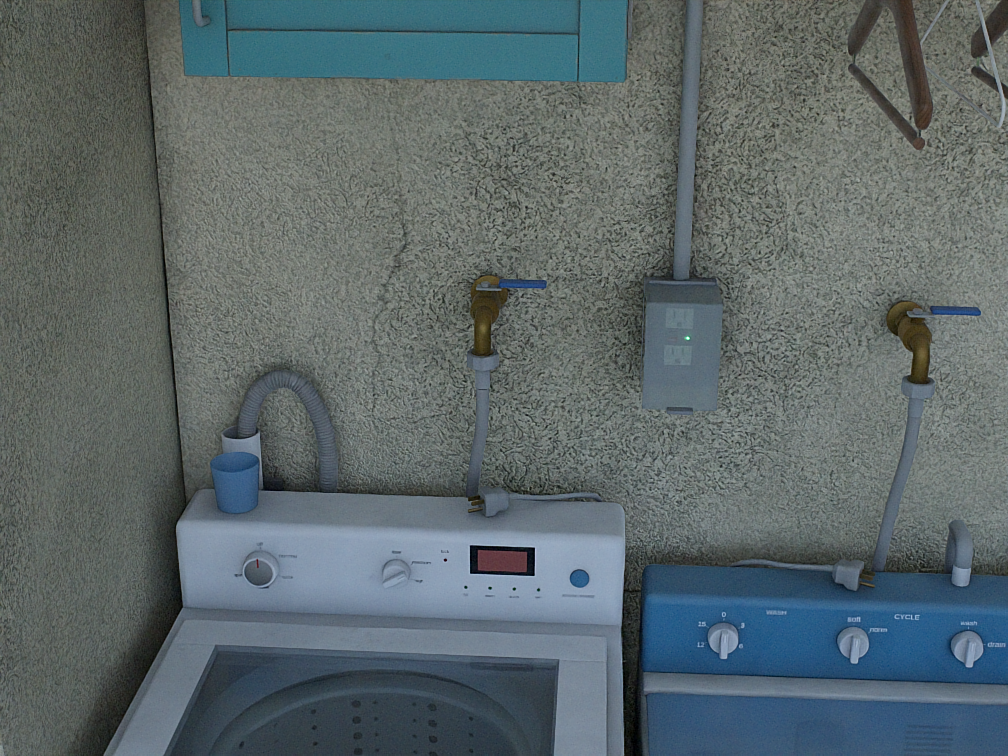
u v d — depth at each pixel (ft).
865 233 5.683
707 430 6.041
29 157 4.476
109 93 5.211
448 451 6.157
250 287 5.954
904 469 5.638
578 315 5.890
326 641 5.492
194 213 5.839
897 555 6.205
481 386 5.608
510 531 5.635
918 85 4.030
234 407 6.152
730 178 5.644
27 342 4.508
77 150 4.904
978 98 5.454
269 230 5.853
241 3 4.671
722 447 6.063
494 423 6.095
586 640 5.509
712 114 5.556
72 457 4.948
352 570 5.704
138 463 5.689
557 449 6.119
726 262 5.771
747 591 5.712
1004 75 5.415
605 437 6.085
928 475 6.055
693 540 6.237
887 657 5.707
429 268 5.858
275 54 4.706
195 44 4.711
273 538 5.675
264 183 5.776
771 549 6.230
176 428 6.205
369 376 6.060
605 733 4.951
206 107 5.677
